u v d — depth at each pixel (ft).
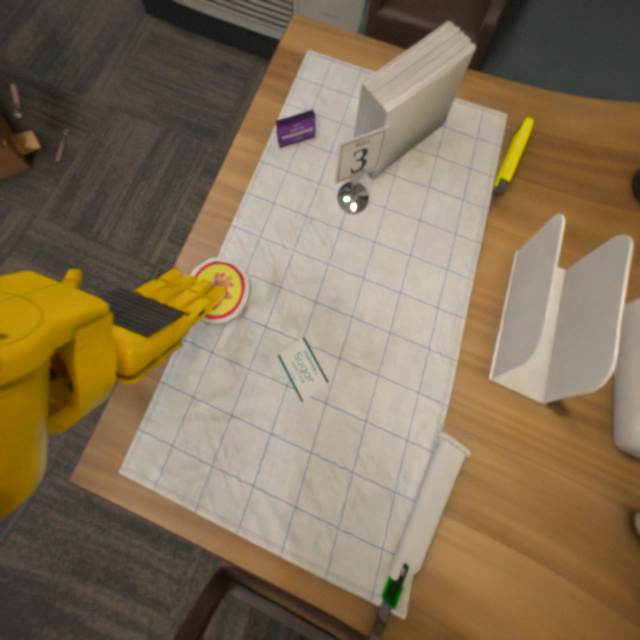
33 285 0.812
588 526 1.463
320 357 1.642
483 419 1.573
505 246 1.825
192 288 1.416
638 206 1.893
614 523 1.471
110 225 4.643
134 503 1.464
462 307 1.721
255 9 4.701
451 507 1.470
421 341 1.670
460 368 1.638
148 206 4.732
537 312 1.400
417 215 1.868
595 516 1.474
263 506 1.459
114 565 3.543
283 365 1.621
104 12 5.722
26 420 0.698
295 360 1.625
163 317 1.122
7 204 4.710
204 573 3.522
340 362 1.637
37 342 0.664
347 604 1.369
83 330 0.805
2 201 4.720
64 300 0.791
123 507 1.461
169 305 1.283
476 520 1.457
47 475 3.774
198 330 1.669
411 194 1.907
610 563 1.435
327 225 1.849
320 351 1.650
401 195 1.905
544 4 3.623
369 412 1.566
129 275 4.440
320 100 2.092
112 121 5.134
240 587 2.298
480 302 1.734
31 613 3.472
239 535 1.430
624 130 2.031
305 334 1.674
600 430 1.568
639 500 1.498
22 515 3.679
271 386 1.602
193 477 1.491
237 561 1.407
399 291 1.740
